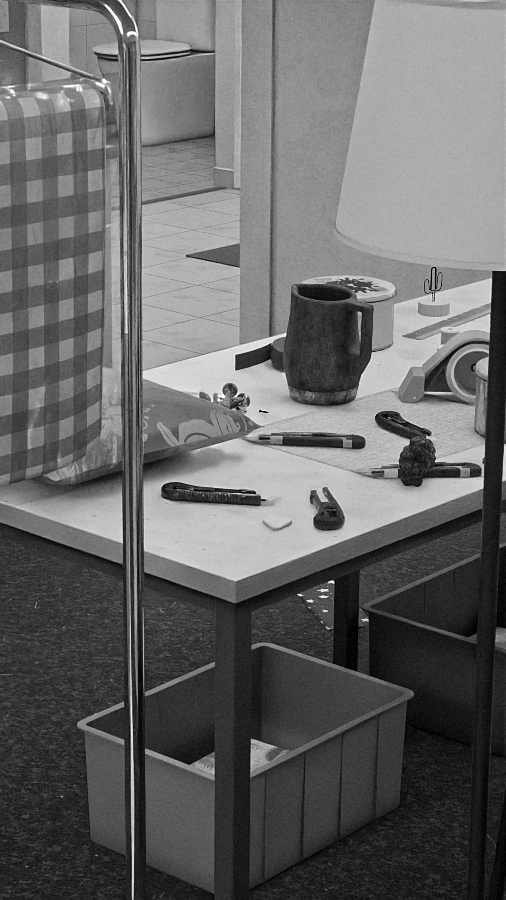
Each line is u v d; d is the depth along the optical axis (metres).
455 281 6.519
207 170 9.964
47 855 3.808
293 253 6.796
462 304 4.305
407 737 4.275
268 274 6.914
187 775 3.648
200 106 10.723
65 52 8.668
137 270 2.443
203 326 7.287
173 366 3.856
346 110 6.573
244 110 6.851
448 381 3.644
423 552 5.259
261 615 4.868
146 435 3.233
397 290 6.632
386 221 2.398
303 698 4.095
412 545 3.197
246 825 3.041
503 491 3.279
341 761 3.812
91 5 2.390
